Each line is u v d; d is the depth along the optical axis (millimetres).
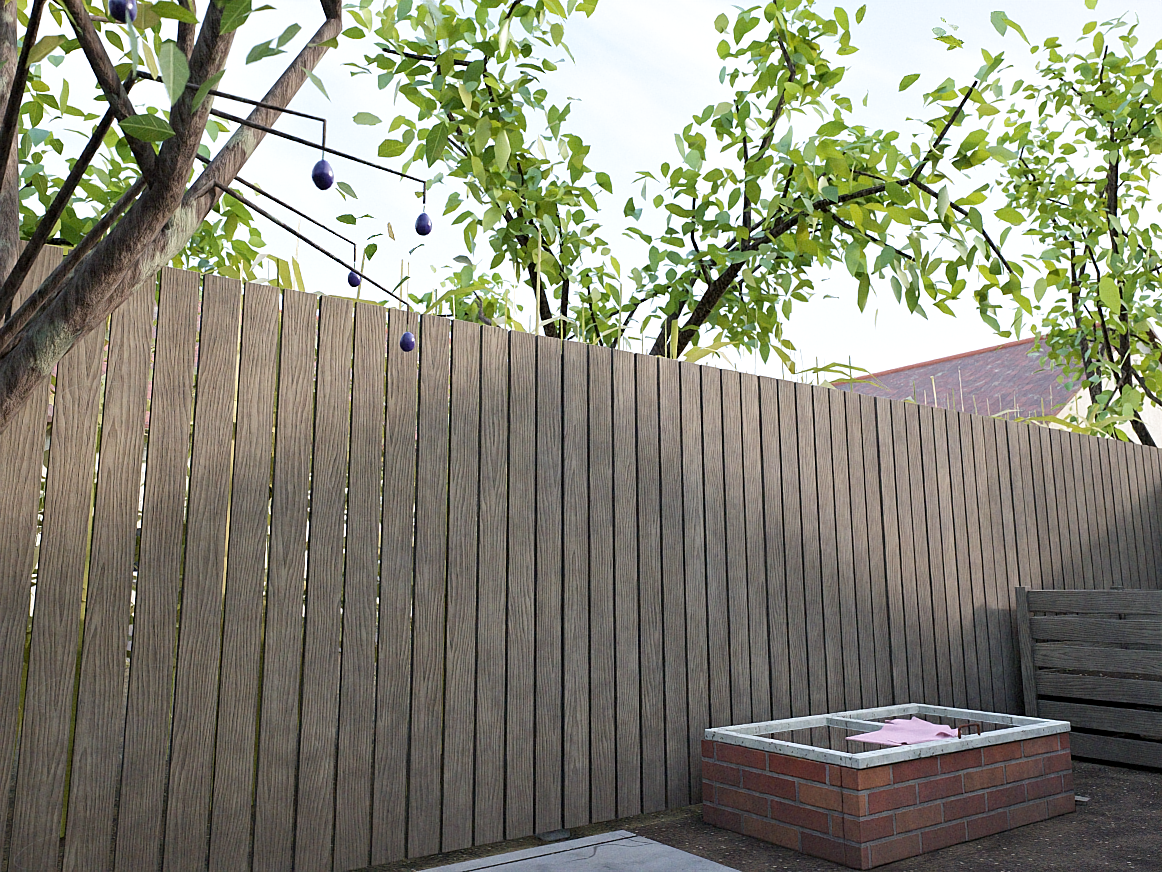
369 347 2994
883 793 2923
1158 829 3309
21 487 2375
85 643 2406
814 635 4036
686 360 5352
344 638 2810
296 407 2822
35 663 2337
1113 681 4446
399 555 2953
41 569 2373
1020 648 4811
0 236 1933
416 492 3027
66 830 2326
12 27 2178
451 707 2981
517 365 3320
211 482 2644
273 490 2749
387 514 2949
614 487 3505
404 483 2999
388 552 2933
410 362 3073
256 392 2761
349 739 2776
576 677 3279
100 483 2478
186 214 1914
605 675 3355
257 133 2100
